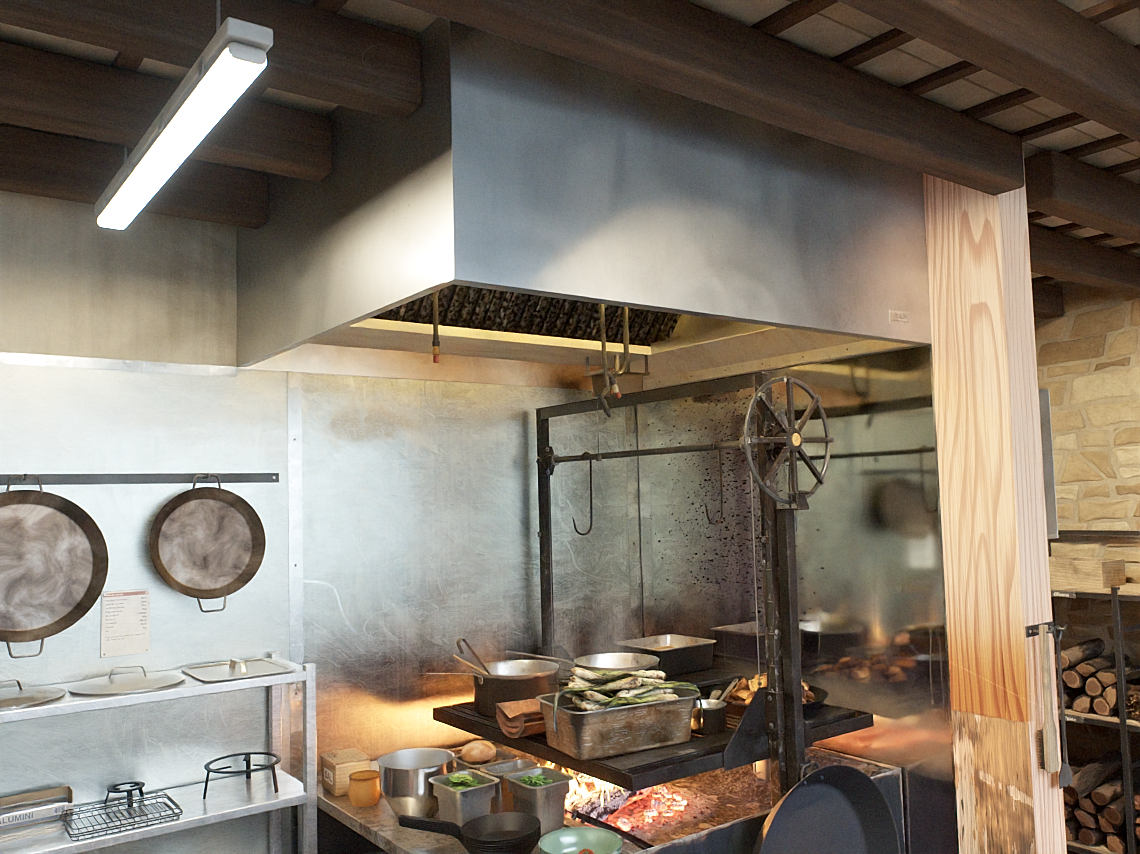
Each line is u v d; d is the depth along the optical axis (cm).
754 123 272.7
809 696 337.8
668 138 251.3
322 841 339.7
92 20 179.3
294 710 336.7
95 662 299.8
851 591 344.5
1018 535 294.5
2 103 216.6
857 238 298.5
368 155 246.4
